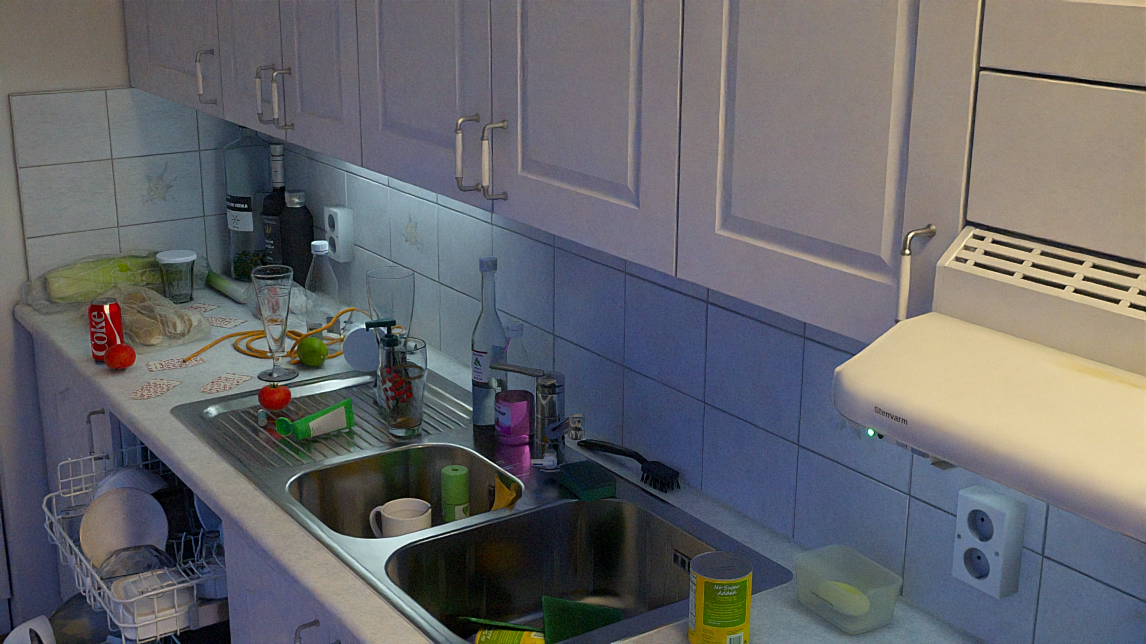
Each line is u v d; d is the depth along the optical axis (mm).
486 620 1922
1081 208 1119
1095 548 1559
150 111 3198
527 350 2520
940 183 1236
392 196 2873
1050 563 1614
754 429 2022
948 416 1056
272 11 2408
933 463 1099
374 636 1732
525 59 1771
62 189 3128
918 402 1082
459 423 2453
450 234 2692
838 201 1344
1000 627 1693
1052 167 1136
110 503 2520
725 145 1476
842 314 1364
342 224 3039
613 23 1599
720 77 1459
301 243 3175
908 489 1785
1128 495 929
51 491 3261
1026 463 993
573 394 2414
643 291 2195
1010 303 1150
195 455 2291
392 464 2312
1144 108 1059
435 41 1950
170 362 2744
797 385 1929
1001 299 1157
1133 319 1057
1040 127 1139
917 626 1762
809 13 1337
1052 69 1121
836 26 1310
